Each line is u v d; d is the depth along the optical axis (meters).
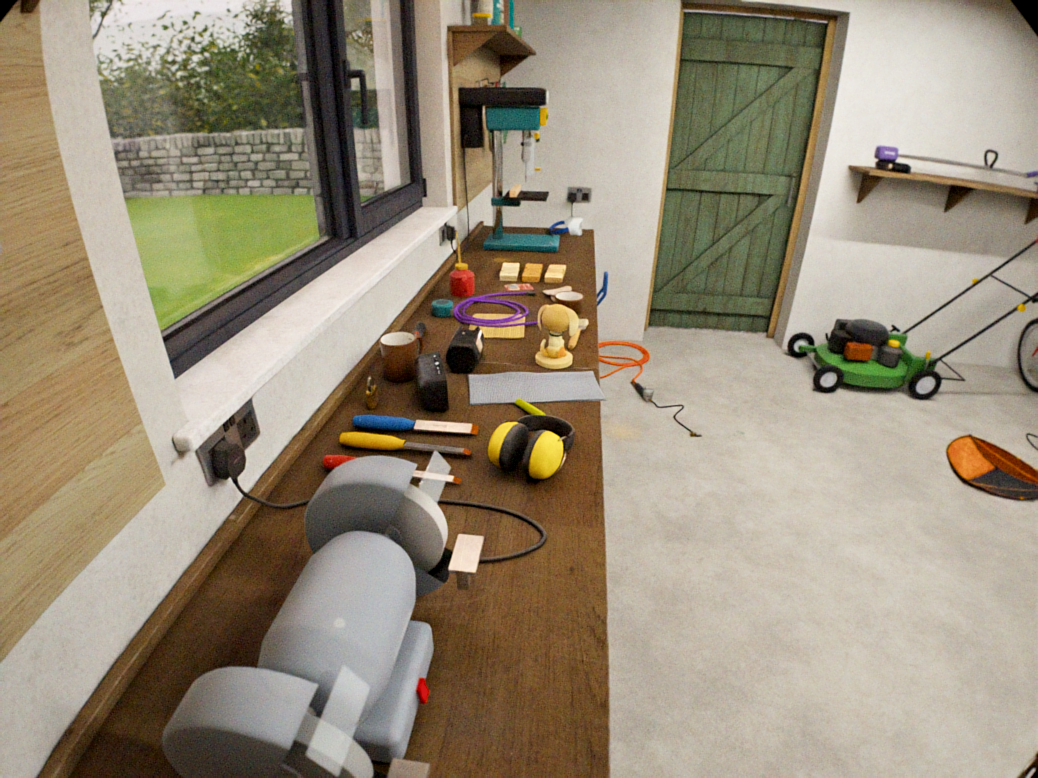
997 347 3.435
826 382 3.082
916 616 1.724
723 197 3.447
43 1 0.413
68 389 0.510
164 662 0.617
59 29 0.447
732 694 1.515
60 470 0.504
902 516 2.173
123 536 0.616
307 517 0.626
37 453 0.476
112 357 0.566
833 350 3.249
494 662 0.638
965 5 2.490
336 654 0.451
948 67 2.686
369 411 1.143
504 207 3.432
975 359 3.501
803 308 3.507
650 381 3.224
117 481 0.583
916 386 3.009
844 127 2.947
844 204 3.156
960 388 3.192
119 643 0.607
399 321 1.533
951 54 2.648
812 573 1.916
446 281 1.934
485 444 1.039
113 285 0.579
